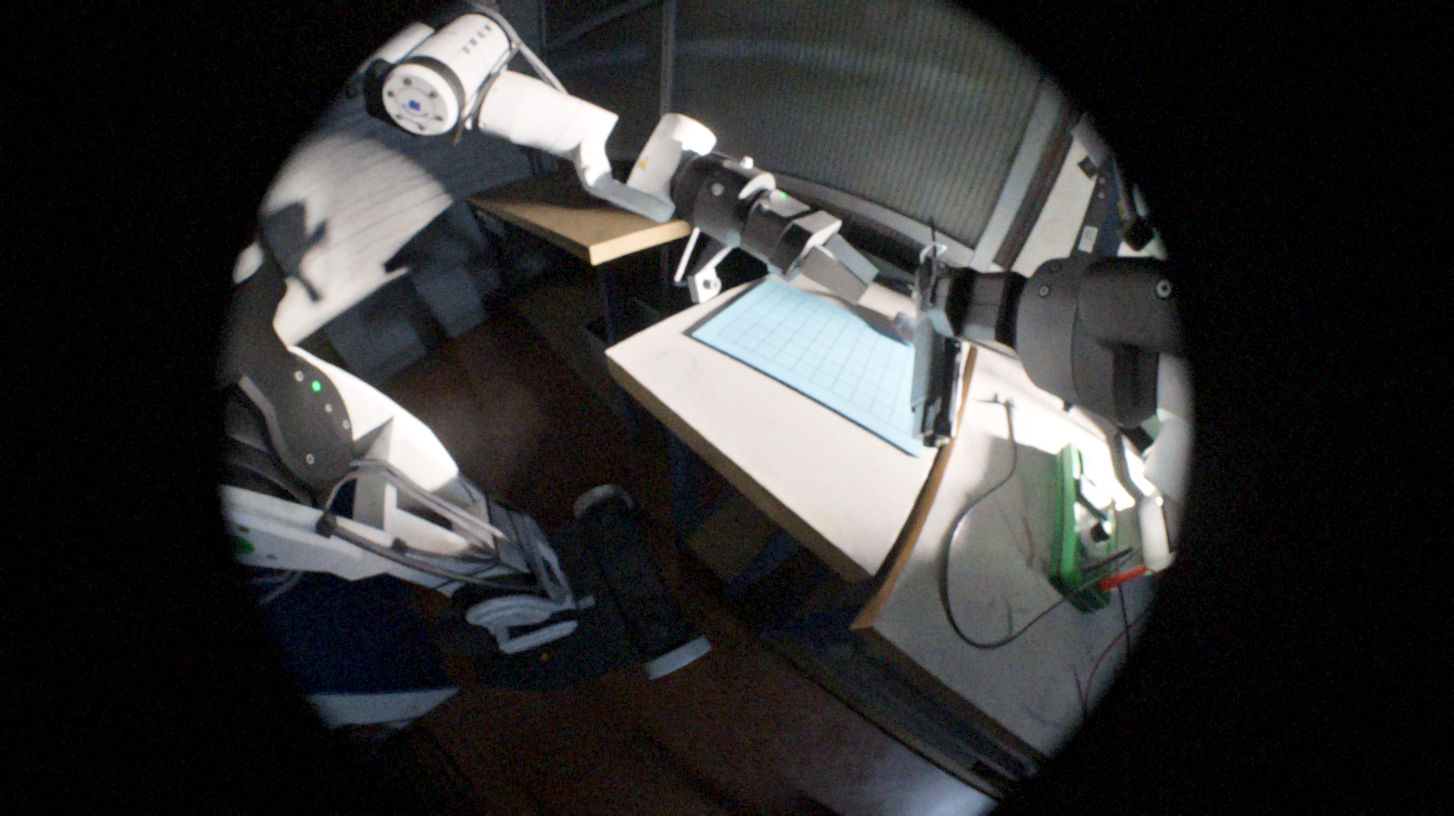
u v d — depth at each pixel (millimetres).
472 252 1471
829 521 244
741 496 951
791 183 725
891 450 293
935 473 309
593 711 661
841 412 320
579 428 1313
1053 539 219
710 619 881
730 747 618
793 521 259
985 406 349
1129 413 66
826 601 777
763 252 264
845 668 400
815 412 319
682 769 567
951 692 151
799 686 742
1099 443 323
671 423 330
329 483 131
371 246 977
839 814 441
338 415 156
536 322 1514
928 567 216
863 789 490
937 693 167
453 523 323
